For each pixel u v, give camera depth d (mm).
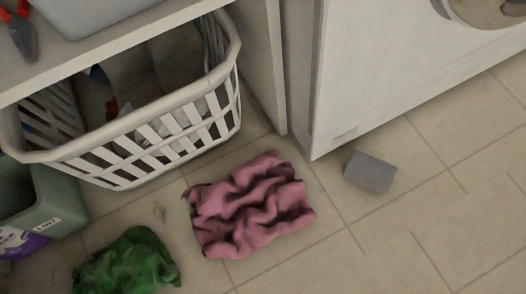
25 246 633
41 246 668
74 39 347
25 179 661
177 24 373
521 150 682
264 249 646
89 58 354
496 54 691
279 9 441
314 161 708
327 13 334
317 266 627
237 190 650
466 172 674
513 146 687
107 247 641
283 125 695
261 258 640
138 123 511
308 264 629
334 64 419
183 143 643
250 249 630
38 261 668
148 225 681
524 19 459
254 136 741
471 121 716
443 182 669
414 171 683
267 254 642
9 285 653
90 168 558
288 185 635
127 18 362
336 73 440
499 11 401
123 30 355
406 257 620
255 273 630
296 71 501
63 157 493
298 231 654
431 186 668
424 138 709
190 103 536
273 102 637
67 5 312
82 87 827
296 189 638
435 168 682
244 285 623
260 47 531
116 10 343
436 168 682
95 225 689
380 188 637
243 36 602
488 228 628
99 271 589
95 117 789
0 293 648
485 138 699
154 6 366
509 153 682
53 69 344
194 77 682
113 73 754
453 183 667
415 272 609
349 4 338
